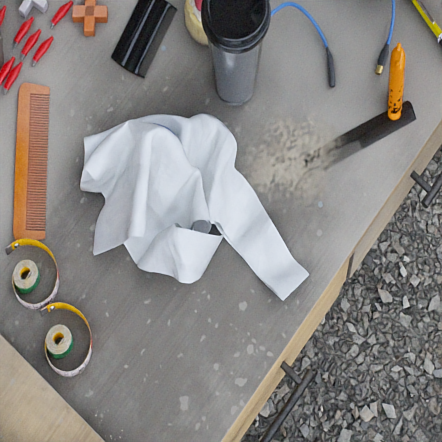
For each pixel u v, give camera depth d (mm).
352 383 2603
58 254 1823
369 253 2681
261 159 1865
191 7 1888
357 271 2670
